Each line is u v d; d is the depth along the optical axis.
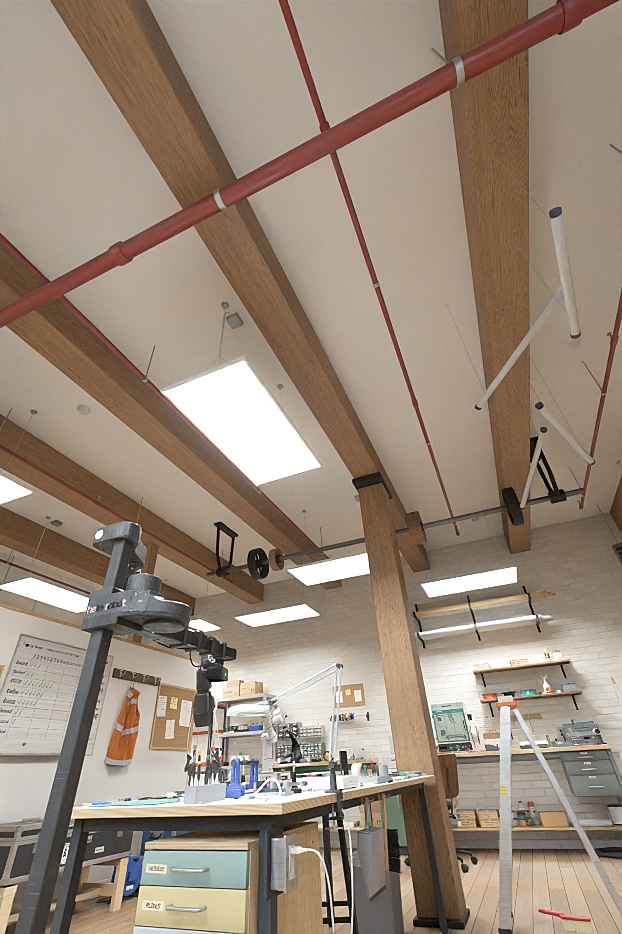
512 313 2.957
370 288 3.124
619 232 2.869
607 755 4.358
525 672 5.563
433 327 3.428
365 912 2.510
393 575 3.916
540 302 3.283
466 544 6.793
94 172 2.452
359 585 7.154
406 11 1.983
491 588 6.287
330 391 3.496
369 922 2.481
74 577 7.276
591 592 5.748
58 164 2.412
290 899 1.264
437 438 4.603
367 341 3.512
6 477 3.260
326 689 6.461
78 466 4.680
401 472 5.107
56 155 2.377
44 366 3.574
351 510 5.807
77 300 3.098
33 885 0.752
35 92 2.157
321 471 5.015
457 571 6.621
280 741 6.326
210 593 8.213
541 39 1.695
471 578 5.514
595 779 4.299
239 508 4.966
